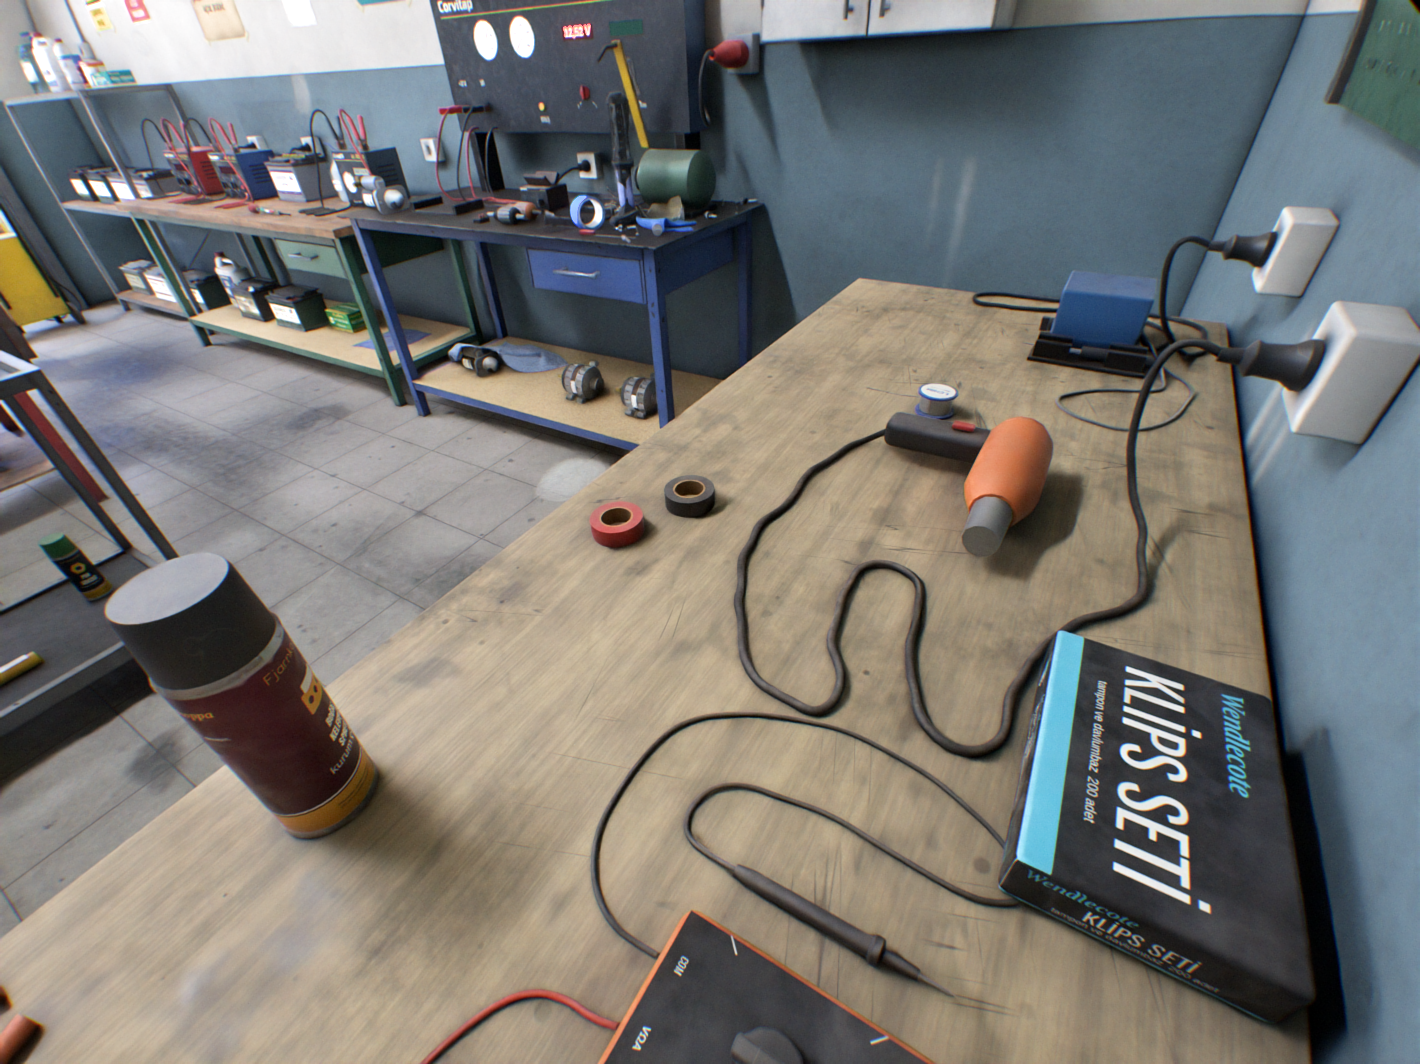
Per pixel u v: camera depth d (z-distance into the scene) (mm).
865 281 1324
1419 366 440
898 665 508
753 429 831
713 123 2099
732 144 2105
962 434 694
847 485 717
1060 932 351
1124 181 1631
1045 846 345
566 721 480
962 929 355
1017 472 602
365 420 2889
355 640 1774
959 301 1200
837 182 1999
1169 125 1529
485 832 413
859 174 1953
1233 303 1105
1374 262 574
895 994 332
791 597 576
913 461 751
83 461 2704
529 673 519
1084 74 1558
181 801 440
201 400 3165
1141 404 574
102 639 1630
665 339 1938
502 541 2109
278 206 2975
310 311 3370
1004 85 1650
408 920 372
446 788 439
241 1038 330
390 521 2233
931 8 1460
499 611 579
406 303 3528
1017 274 1877
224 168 3120
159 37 3376
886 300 1221
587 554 639
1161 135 1546
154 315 4382
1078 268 1788
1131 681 432
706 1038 291
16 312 3999
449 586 1939
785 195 2108
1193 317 1484
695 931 327
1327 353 480
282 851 408
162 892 391
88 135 4383
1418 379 436
